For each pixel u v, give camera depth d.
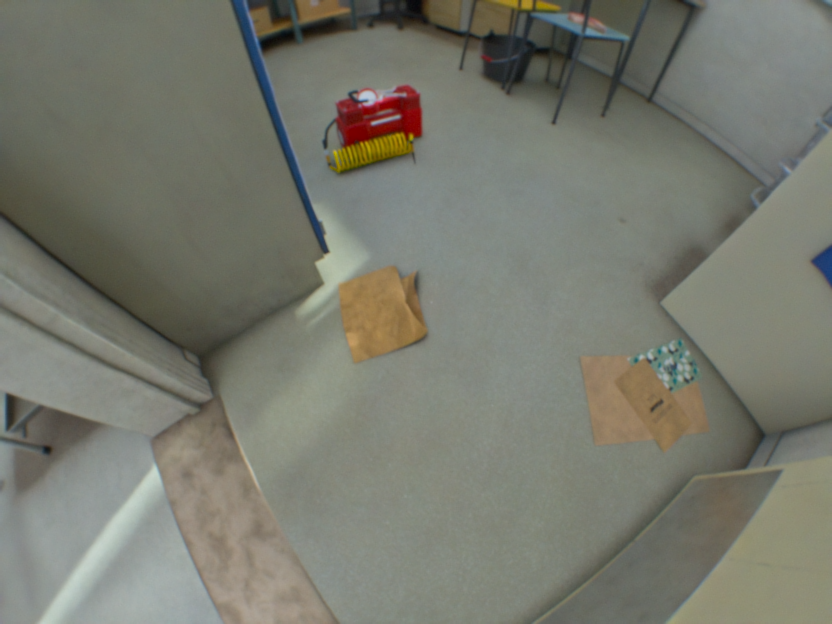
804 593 0.214
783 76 0.925
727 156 1.445
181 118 0.357
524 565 0.638
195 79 0.325
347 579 0.614
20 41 0.130
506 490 0.706
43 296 0.304
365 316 0.857
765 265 0.575
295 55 1.782
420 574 0.627
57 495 0.606
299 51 1.822
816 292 0.486
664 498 0.696
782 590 0.243
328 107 1.371
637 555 0.572
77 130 0.261
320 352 0.828
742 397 0.797
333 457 0.723
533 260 0.974
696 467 0.726
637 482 0.713
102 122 0.280
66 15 0.149
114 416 0.556
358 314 0.866
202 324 0.723
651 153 1.324
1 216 0.248
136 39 0.230
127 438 0.701
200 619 0.540
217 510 0.648
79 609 0.488
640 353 0.858
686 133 1.495
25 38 0.133
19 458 0.628
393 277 0.868
